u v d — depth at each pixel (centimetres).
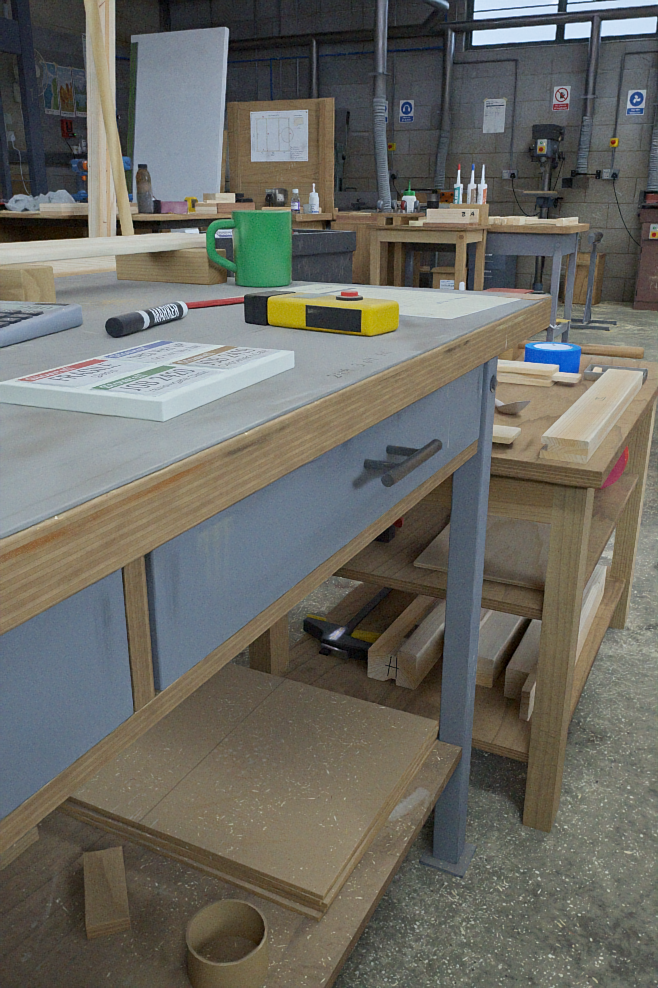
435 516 162.6
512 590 132.4
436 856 129.9
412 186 871.3
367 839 101.3
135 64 578.3
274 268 112.1
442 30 798.0
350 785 108.3
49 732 43.3
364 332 74.0
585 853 132.1
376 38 658.4
